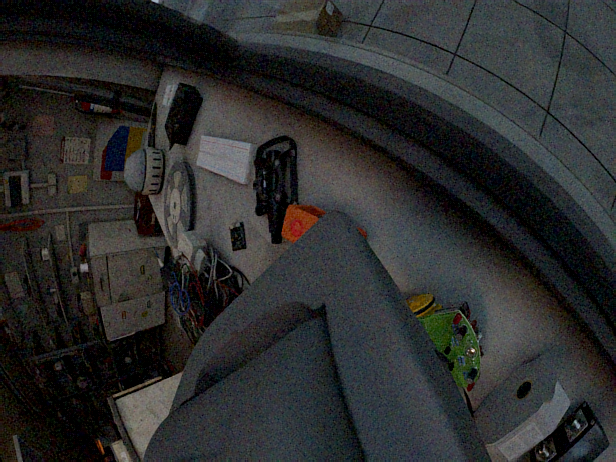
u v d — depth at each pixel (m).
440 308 0.171
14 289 0.728
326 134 0.245
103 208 1.500
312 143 0.256
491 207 0.124
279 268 0.068
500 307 0.160
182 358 2.181
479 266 0.171
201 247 0.345
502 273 0.158
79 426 1.693
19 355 0.755
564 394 0.082
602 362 0.083
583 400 0.091
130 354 2.161
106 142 1.274
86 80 0.451
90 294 1.369
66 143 0.947
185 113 0.385
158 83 0.590
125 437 0.590
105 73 0.407
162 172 0.511
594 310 0.075
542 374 0.108
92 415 1.923
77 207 1.247
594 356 0.091
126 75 0.475
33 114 0.568
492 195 0.123
